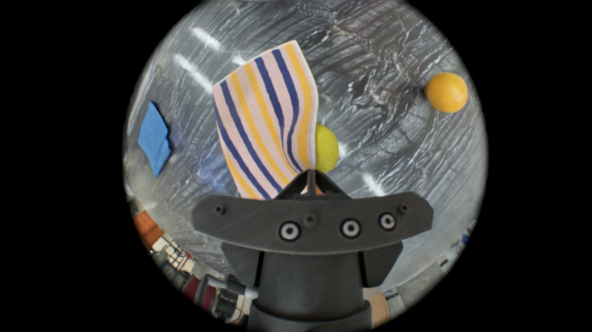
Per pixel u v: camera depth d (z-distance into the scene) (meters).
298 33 0.135
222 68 0.148
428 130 0.174
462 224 0.303
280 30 0.133
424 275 2.038
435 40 0.113
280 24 0.129
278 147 0.182
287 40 0.139
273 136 0.180
